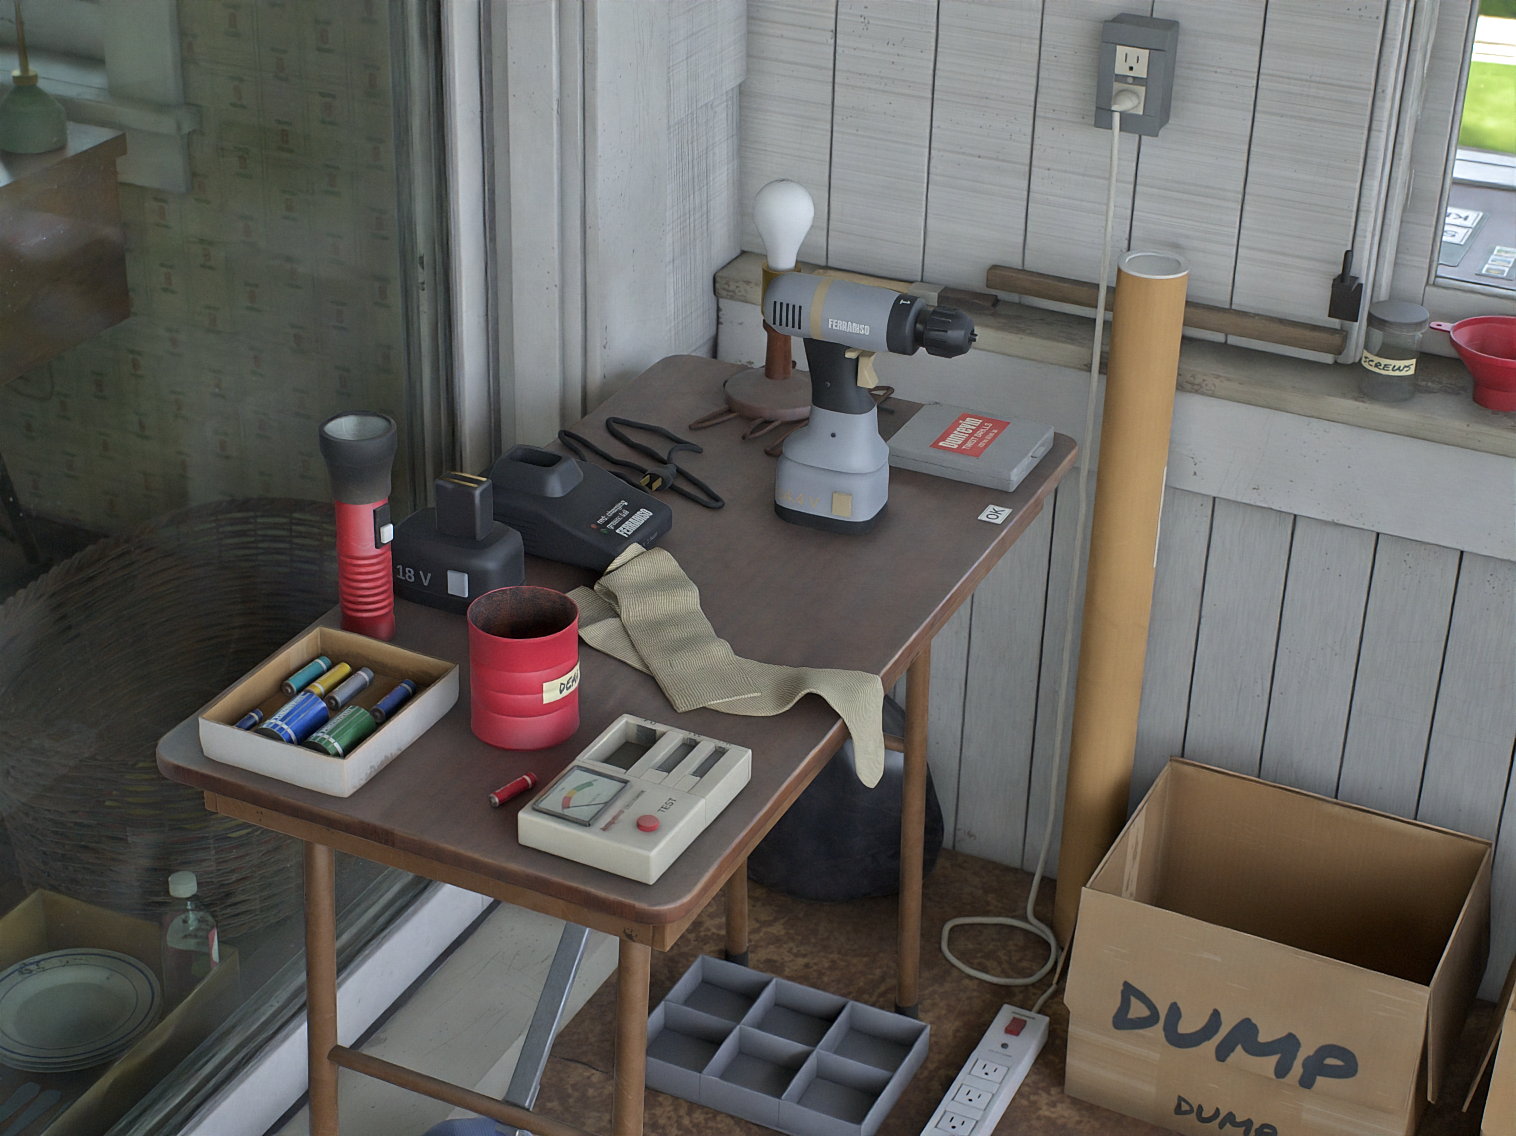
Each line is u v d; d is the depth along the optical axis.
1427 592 2.705
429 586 2.144
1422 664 2.743
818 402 2.264
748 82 2.857
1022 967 2.918
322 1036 2.115
